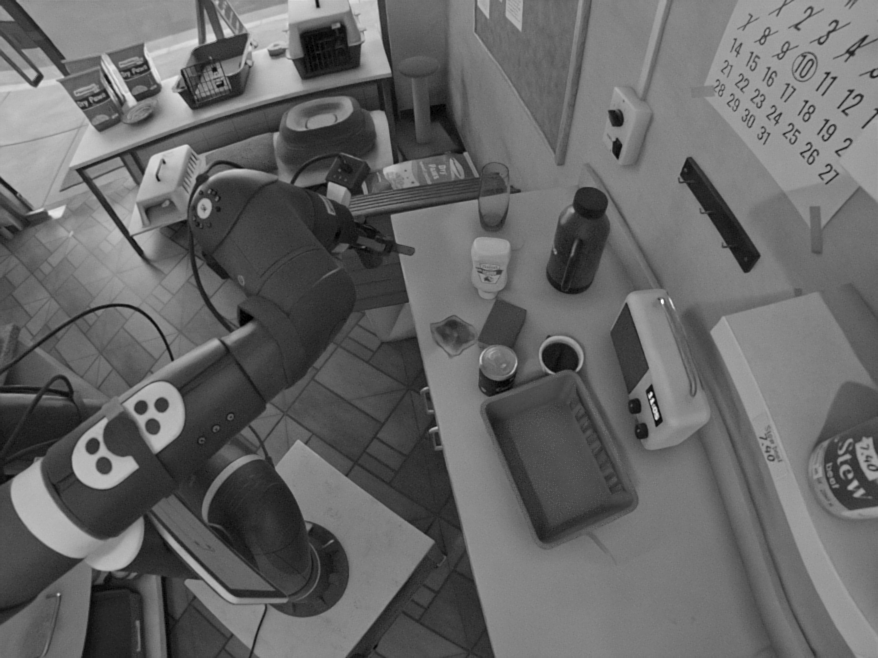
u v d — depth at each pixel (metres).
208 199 0.382
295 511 0.618
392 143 2.131
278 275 0.379
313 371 1.900
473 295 0.973
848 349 0.379
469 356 0.905
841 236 0.432
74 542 0.272
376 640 1.225
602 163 1.027
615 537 0.729
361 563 0.880
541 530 0.740
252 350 0.351
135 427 0.296
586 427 0.828
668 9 0.605
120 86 1.836
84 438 0.288
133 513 0.303
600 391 0.861
